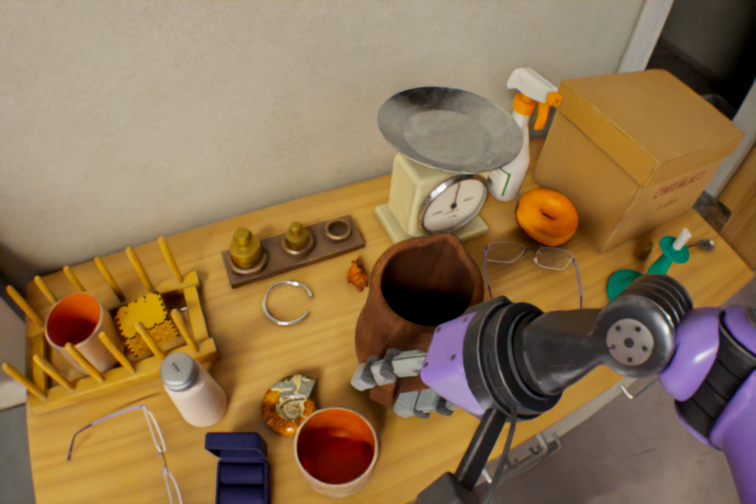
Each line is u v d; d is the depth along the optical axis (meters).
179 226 0.652
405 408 0.340
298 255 0.619
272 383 0.514
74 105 0.441
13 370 0.383
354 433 0.476
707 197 1.642
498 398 0.224
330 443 0.473
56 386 0.472
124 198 0.568
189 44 0.463
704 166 0.646
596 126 0.609
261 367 0.526
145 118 0.502
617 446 1.301
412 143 0.558
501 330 0.229
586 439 1.317
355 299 0.601
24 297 0.590
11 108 0.399
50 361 0.492
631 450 1.291
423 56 0.625
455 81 0.687
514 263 0.663
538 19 0.658
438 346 0.264
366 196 0.730
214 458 0.448
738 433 0.126
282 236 0.647
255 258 0.588
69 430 0.440
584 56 0.769
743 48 2.919
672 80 0.711
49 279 0.572
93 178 0.521
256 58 0.516
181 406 0.425
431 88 0.620
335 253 0.637
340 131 0.664
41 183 0.484
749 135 1.579
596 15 0.700
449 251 0.451
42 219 0.520
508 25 0.644
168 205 0.614
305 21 0.508
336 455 0.465
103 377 0.466
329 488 0.380
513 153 0.539
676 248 0.536
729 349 0.142
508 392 0.217
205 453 0.450
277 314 0.576
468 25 0.614
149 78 0.468
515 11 0.628
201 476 0.433
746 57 2.925
